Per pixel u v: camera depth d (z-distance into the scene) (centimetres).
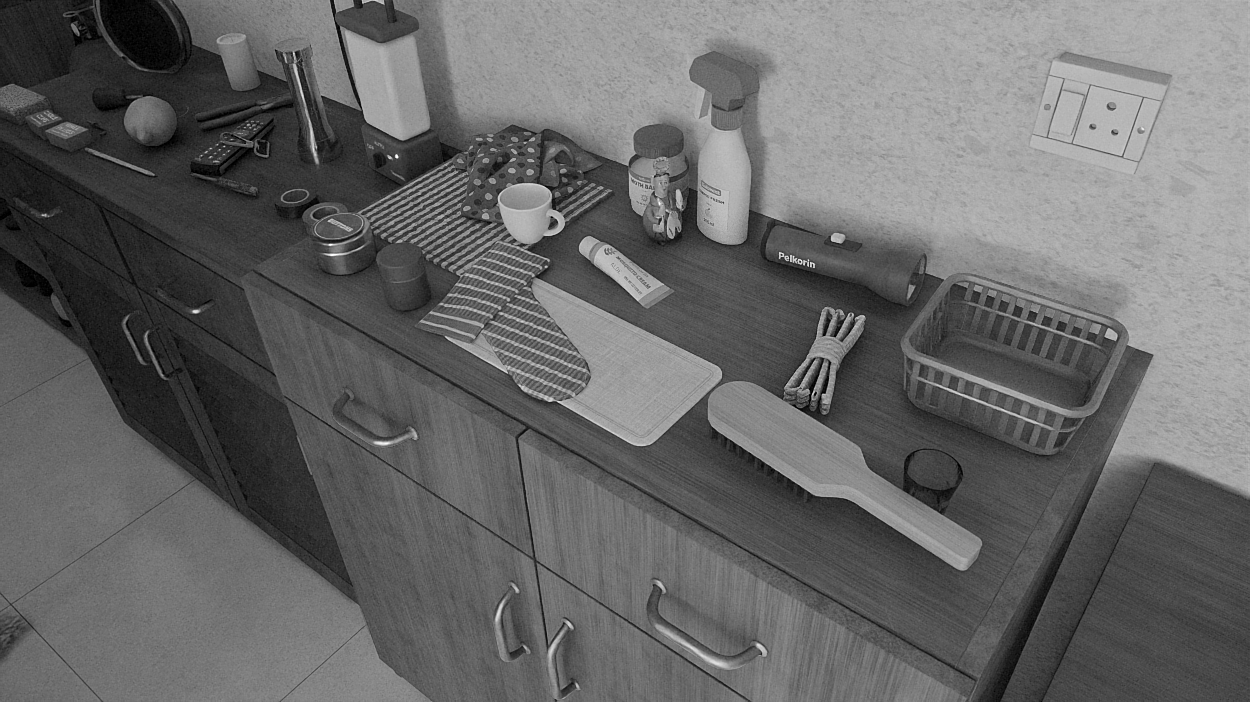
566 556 96.7
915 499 77.1
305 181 143.7
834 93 102.7
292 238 131.6
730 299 105.0
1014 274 100.9
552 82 129.1
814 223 114.0
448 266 110.7
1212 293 89.1
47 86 172.6
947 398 91.6
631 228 116.6
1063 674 82.3
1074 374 93.1
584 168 128.1
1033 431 83.8
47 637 178.6
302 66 139.1
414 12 139.3
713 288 106.6
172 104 165.5
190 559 191.7
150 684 170.5
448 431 98.3
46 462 213.7
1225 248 86.2
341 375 107.9
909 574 76.3
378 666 171.9
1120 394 91.6
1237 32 76.8
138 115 148.7
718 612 83.7
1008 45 88.5
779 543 79.0
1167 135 84.1
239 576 188.1
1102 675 82.1
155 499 204.3
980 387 83.8
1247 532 93.4
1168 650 83.8
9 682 171.7
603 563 92.4
